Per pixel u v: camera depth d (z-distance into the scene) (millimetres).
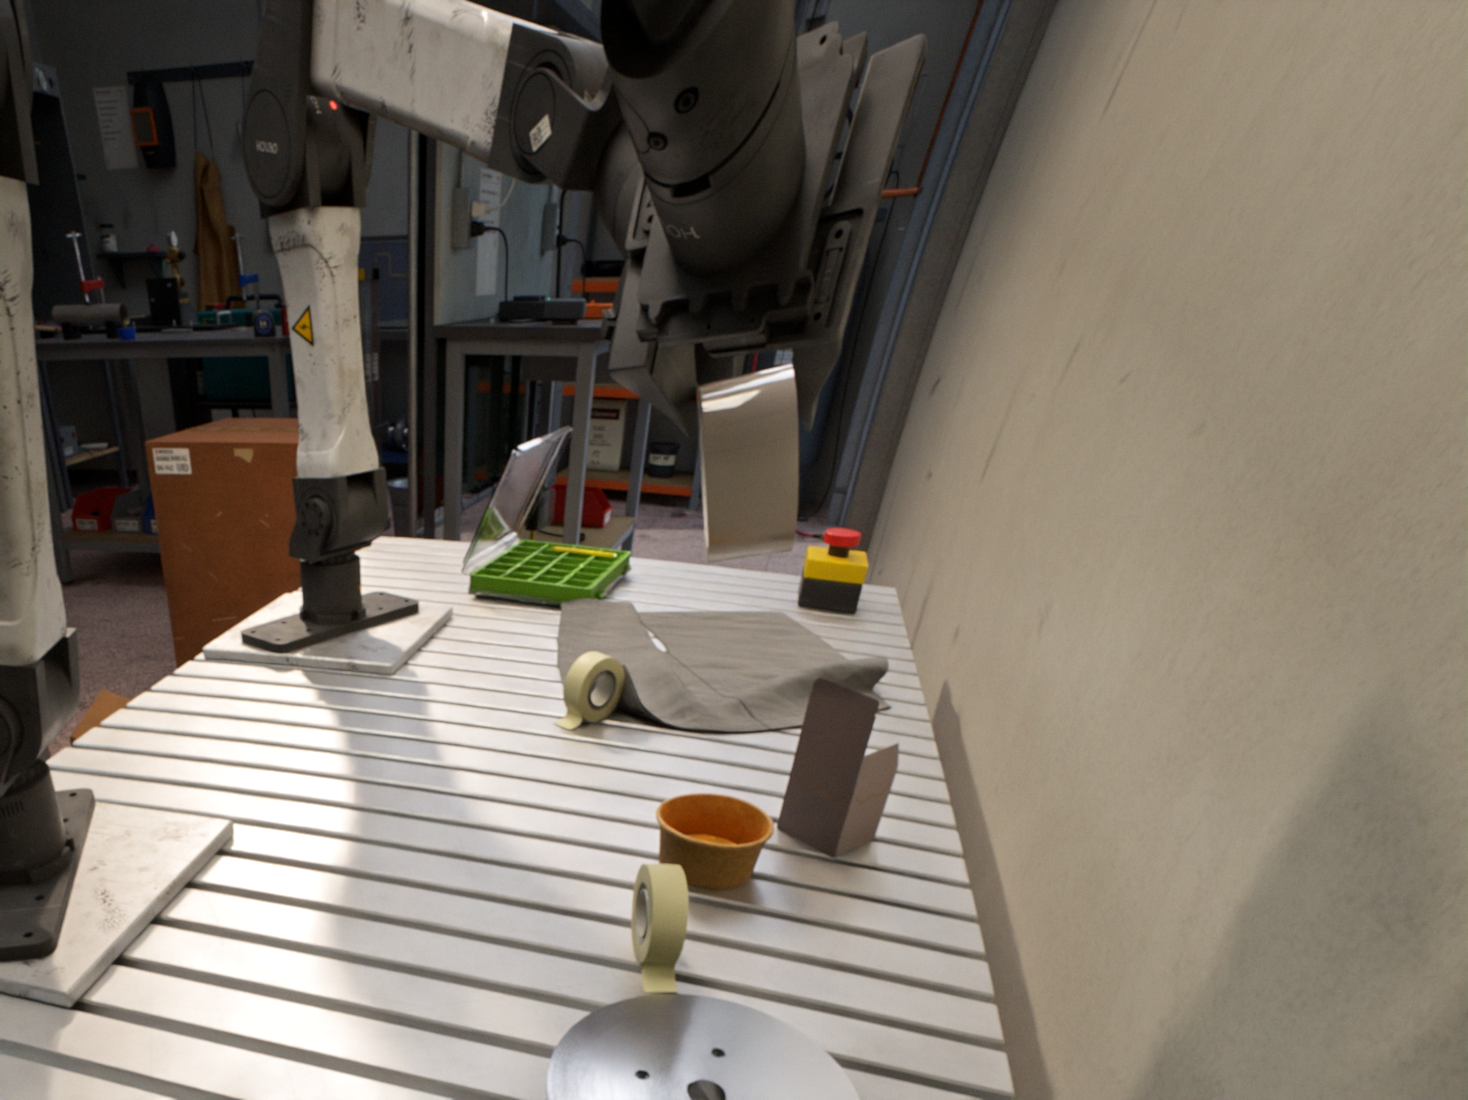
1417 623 337
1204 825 430
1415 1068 279
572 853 622
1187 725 471
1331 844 341
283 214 704
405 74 603
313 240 703
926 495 1675
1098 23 1410
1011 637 859
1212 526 507
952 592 1208
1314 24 637
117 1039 494
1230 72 754
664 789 691
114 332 3180
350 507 836
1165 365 653
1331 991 320
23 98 365
